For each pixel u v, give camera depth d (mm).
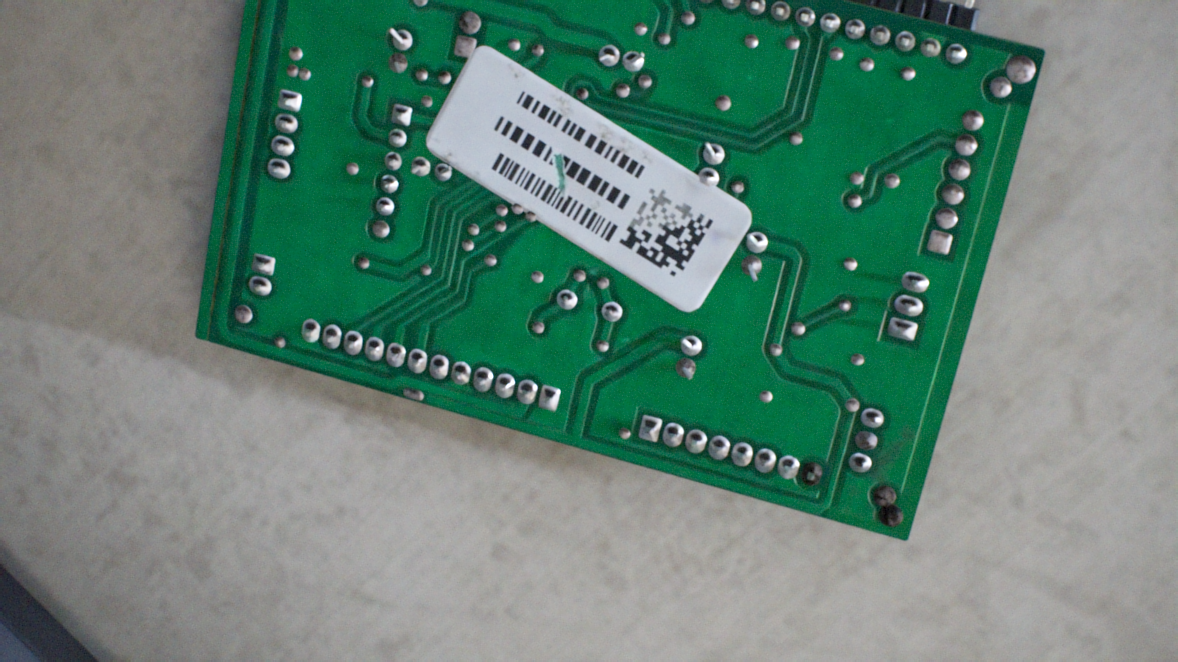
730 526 193
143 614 215
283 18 182
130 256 203
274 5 181
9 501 215
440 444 199
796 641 194
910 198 170
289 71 182
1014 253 178
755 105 172
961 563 188
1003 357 181
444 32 178
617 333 181
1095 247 176
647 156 176
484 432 197
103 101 199
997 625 188
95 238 203
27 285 207
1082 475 182
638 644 199
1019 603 187
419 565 204
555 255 181
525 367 185
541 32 175
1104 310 177
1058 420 181
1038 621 187
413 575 204
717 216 175
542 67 176
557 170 178
